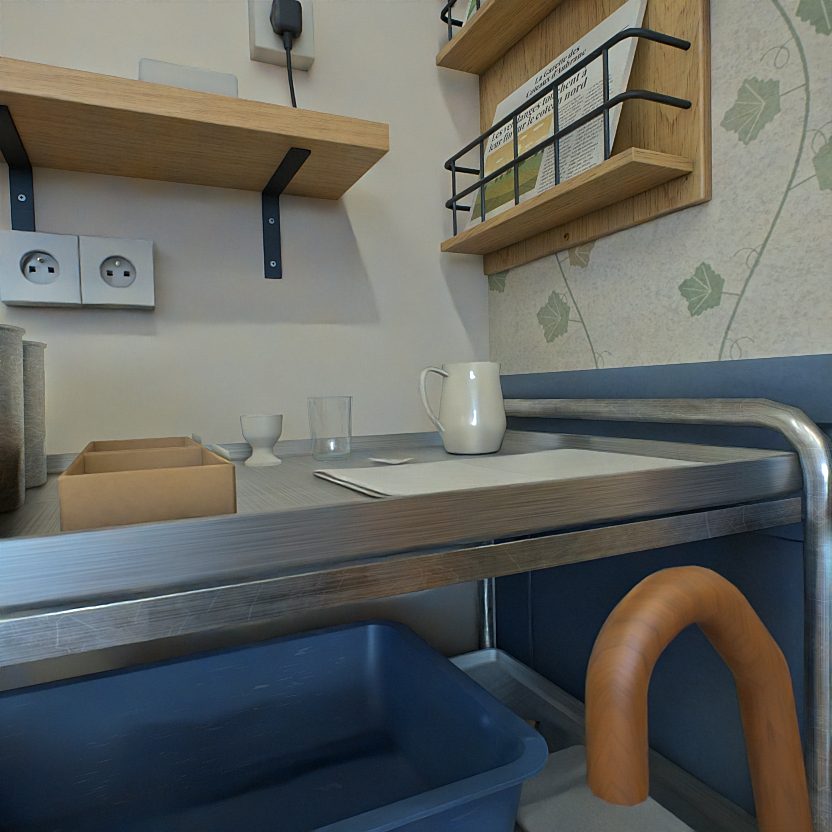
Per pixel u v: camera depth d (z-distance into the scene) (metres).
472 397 0.756
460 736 0.598
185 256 0.813
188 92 0.623
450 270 0.983
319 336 0.893
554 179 0.719
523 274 0.922
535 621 0.930
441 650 0.990
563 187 0.682
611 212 0.731
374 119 0.922
